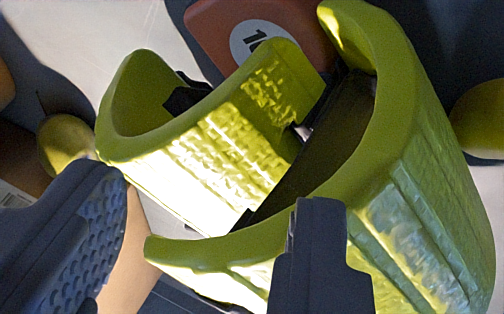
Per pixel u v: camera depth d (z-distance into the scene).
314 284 0.074
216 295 0.161
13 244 0.075
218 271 0.133
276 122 0.198
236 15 0.215
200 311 1.749
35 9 0.350
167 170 0.202
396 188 0.119
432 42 0.217
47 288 0.073
